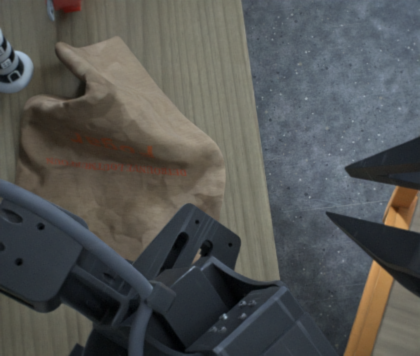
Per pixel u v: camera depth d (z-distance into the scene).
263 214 0.749
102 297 0.429
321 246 1.707
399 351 0.885
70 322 0.728
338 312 1.663
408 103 1.795
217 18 0.814
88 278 0.414
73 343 0.722
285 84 1.827
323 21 1.870
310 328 0.366
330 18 1.871
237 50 0.802
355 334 1.513
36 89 0.801
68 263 0.408
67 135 0.760
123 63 0.785
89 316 0.426
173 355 0.375
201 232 0.486
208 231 0.488
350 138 1.778
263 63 1.846
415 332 0.890
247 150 0.769
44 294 0.402
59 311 0.732
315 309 1.668
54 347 0.722
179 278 0.401
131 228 0.738
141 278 0.376
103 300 0.430
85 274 0.413
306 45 1.854
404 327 0.892
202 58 0.801
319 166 1.762
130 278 0.372
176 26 0.814
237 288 0.414
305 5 1.885
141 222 0.739
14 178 0.774
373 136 1.776
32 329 0.728
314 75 1.829
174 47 0.807
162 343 0.401
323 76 1.827
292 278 1.690
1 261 0.406
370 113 1.793
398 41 1.843
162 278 0.422
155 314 0.401
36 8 0.830
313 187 1.748
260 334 0.359
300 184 1.752
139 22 0.818
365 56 1.837
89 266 0.424
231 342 0.353
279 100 1.816
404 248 0.412
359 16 1.869
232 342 0.353
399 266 0.408
